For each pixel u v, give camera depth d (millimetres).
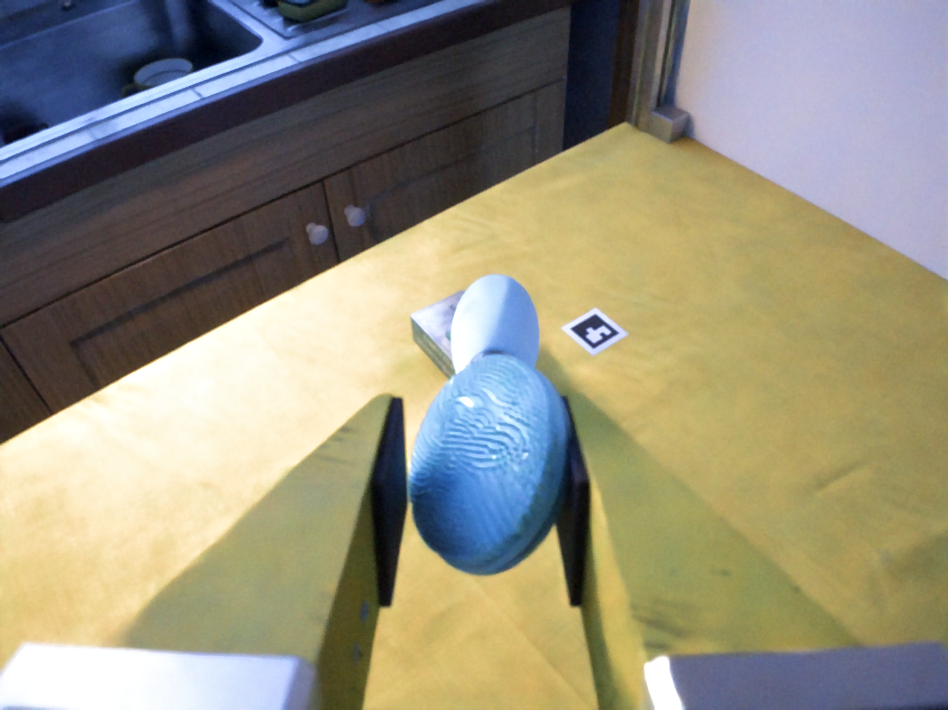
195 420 699
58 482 653
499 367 144
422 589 581
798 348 745
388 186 1270
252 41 1118
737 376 722
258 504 100
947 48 687
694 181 945
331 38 1073
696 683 63
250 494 643
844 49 775
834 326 766
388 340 765
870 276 818
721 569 85
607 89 1529
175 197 1026
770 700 60
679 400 704
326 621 77
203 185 1043
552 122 1435
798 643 72
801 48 816
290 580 83
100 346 1090
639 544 90
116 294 1054
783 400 701
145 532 618
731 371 727
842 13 756
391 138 1211
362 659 99
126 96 1230
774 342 752
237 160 1055
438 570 592
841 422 681
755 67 877
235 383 730
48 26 1164
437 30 1110
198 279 1139
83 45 1204
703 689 62
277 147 1085
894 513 613
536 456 116
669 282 816
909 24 705
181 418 701
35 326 997
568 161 980
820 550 593
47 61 1181
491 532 113
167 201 1021
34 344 1012
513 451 121
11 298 950
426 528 130
